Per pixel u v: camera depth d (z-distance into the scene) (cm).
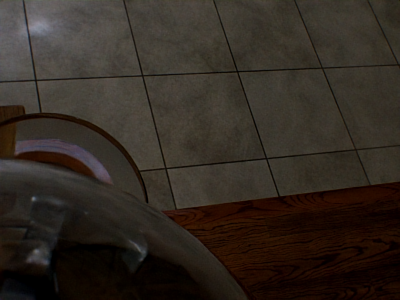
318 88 200.0
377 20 224.7
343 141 191.7
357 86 205.2
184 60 190.6
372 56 214.4
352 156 189.7
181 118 179.4
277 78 197.3
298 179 179.9
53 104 170.1
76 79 176.3
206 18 202.0
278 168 179.9
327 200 178.5
